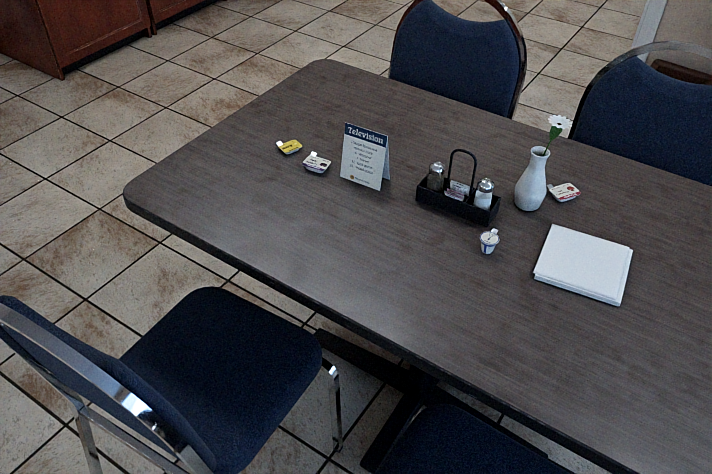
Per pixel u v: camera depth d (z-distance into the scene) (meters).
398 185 1.369
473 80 1.812
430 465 1.193
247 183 1.369
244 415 1.268
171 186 1.359
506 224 1.278
